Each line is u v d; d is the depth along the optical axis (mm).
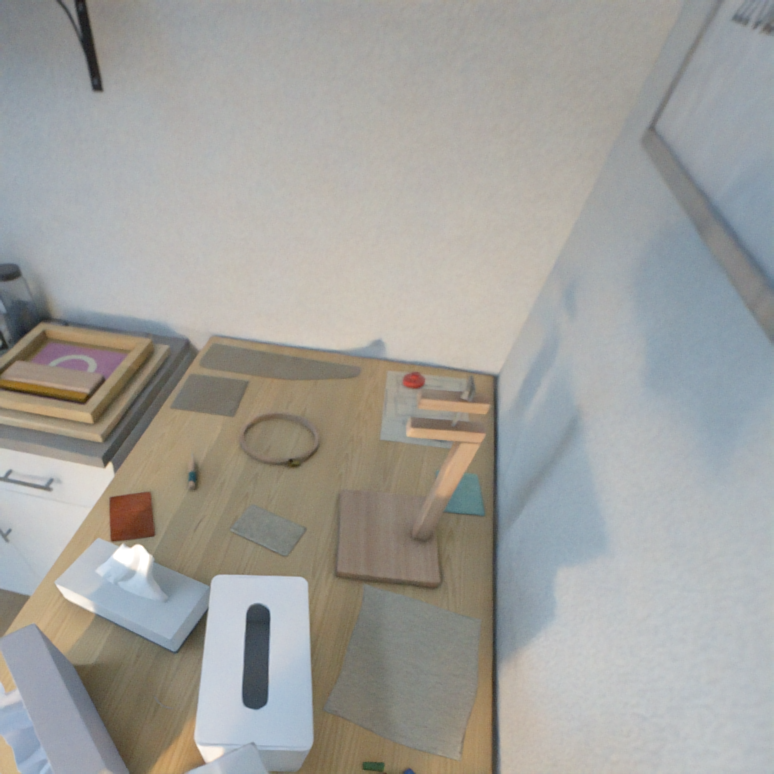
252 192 849
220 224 907
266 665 599
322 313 995
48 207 968
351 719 561
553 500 576
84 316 1160
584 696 413
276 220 875
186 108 777
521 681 537
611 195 641
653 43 598
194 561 703
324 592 669
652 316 461
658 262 476
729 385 337
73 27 733
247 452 841
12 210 993
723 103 423
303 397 946
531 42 624
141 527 738
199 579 683
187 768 530
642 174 563
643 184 554
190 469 800
